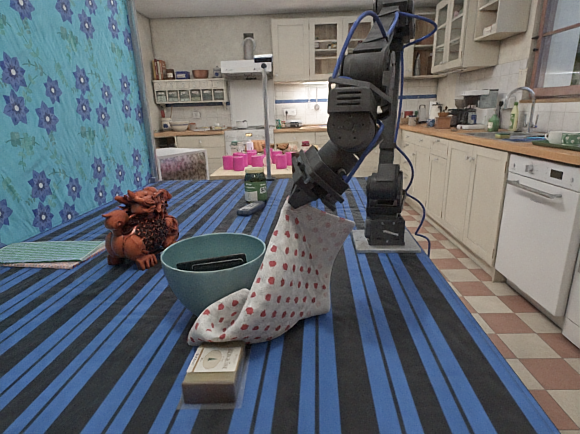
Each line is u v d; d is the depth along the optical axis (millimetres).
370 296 731
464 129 3462
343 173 528
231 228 1178
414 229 3572
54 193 1263
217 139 4611
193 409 470
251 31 4782
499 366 528
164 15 4632
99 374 539
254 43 4810
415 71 4654
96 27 1515
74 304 740
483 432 425
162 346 598
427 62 4841
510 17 2983
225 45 4838
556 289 1857
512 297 2286
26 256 960
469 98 3347
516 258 2191
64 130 1316
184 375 531
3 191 1060
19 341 625
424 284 773
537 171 1975
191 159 2829
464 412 452
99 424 453
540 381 1602
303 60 4574
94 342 615
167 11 4452
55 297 771
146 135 1935
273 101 5004
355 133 476
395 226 944
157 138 4868
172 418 458
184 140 4624
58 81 1289
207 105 5058
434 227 3610
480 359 544
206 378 477
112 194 1616
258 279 564
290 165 2620
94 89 1495
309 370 532
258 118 5074
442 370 524
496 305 2202
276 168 2506
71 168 1351
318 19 4430
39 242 1062
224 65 4466
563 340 1868
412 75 4891
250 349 583
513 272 2225
